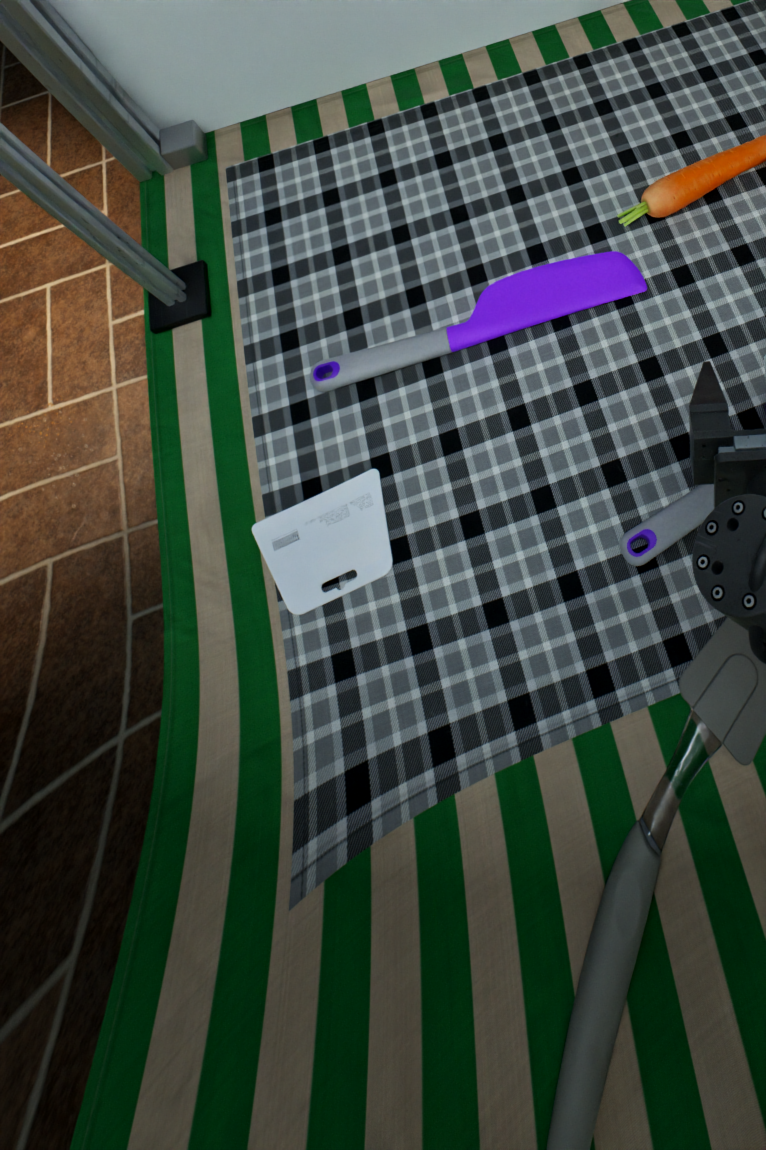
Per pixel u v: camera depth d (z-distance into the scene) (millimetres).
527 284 769
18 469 1405
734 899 525
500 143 877
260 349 767
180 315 783
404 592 633
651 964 518
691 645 591
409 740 573
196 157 894
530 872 535
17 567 1311
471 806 552
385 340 760
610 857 535
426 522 664
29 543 1330
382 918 536
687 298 755
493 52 955
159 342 781
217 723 592
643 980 517
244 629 626
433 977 525
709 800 543
